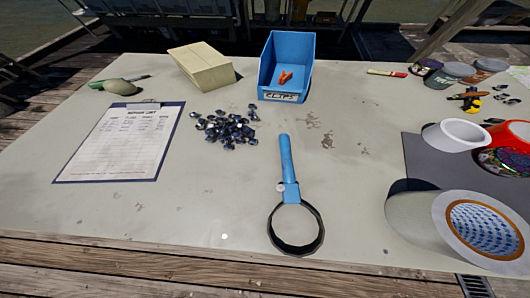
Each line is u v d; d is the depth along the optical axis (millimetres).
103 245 937
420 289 819
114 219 294
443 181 329
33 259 901
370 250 265
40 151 380
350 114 444
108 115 441
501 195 312
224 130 366
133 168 348
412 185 324
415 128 414
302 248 267
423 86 513
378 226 285
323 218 293
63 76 1927
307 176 340
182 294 814
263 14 2387
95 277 854
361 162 358
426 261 256
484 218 229
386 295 807
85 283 840
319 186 327
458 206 250
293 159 364
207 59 458
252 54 2206
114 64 601
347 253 263
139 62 608
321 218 293
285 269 868
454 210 262
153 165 352
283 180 317
